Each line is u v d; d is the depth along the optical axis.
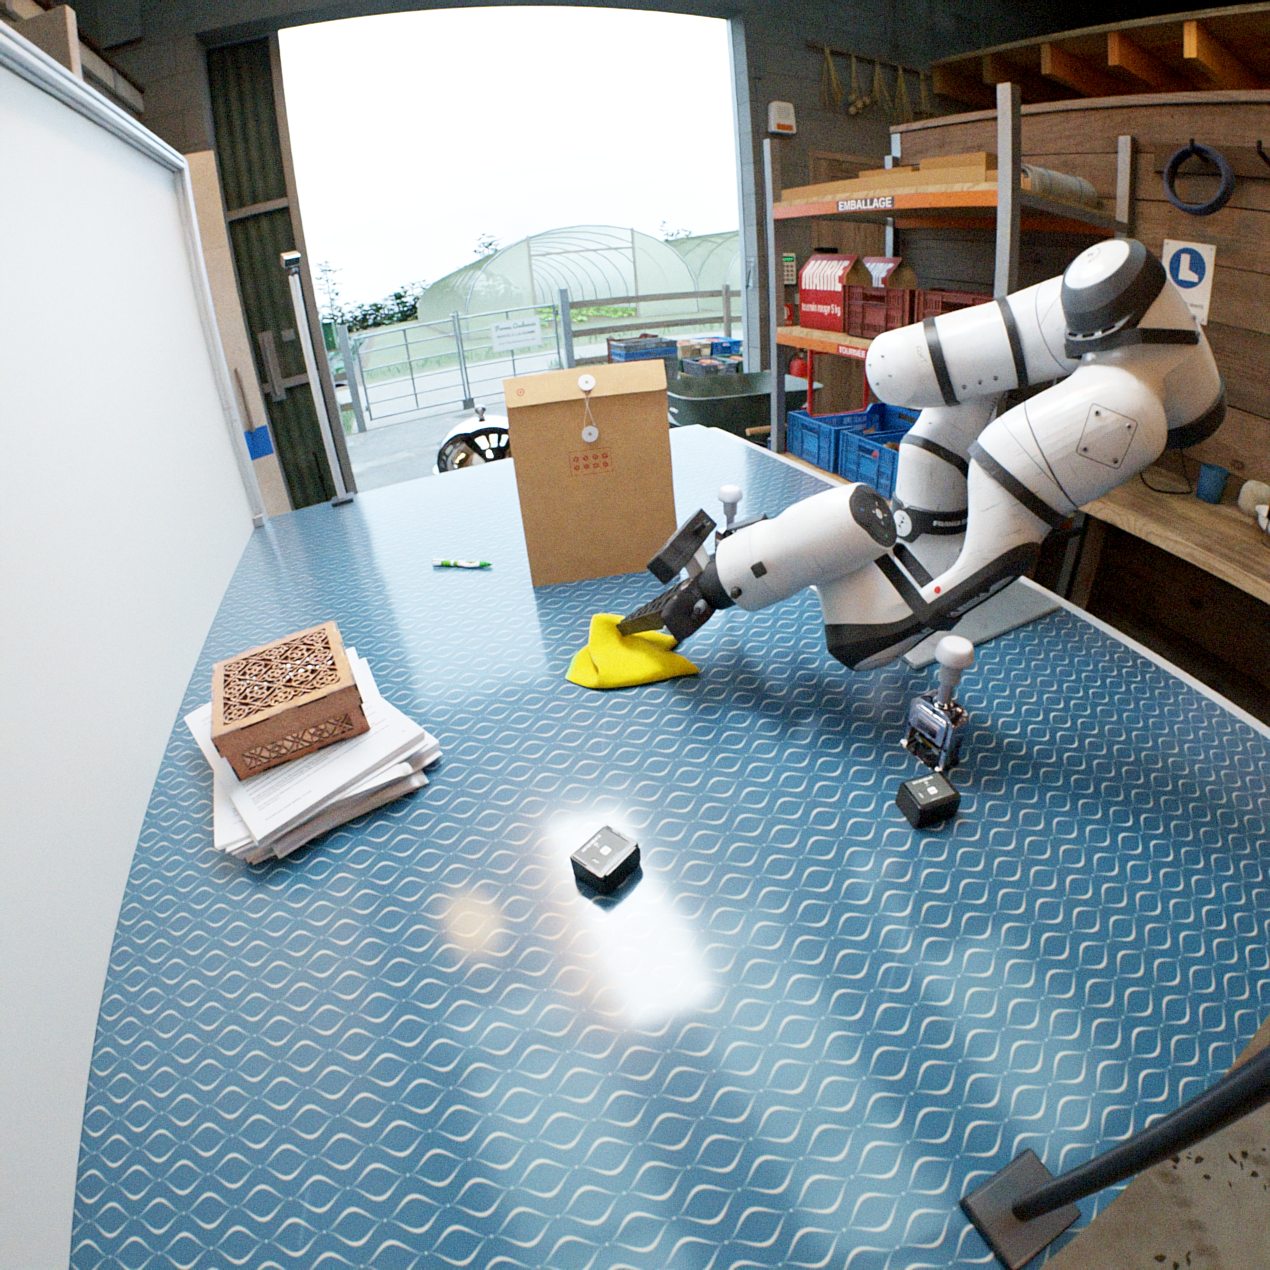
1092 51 2.221
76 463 0.598
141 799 0.611
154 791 0.644
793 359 3.881
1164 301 0.374
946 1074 0.348
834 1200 0.288
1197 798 0.504
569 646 0.861
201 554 1.026
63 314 0.568
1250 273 0.988
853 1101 0.345
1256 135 0.811
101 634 0.609
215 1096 0.347
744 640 0.840
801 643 0.824
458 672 0.827
